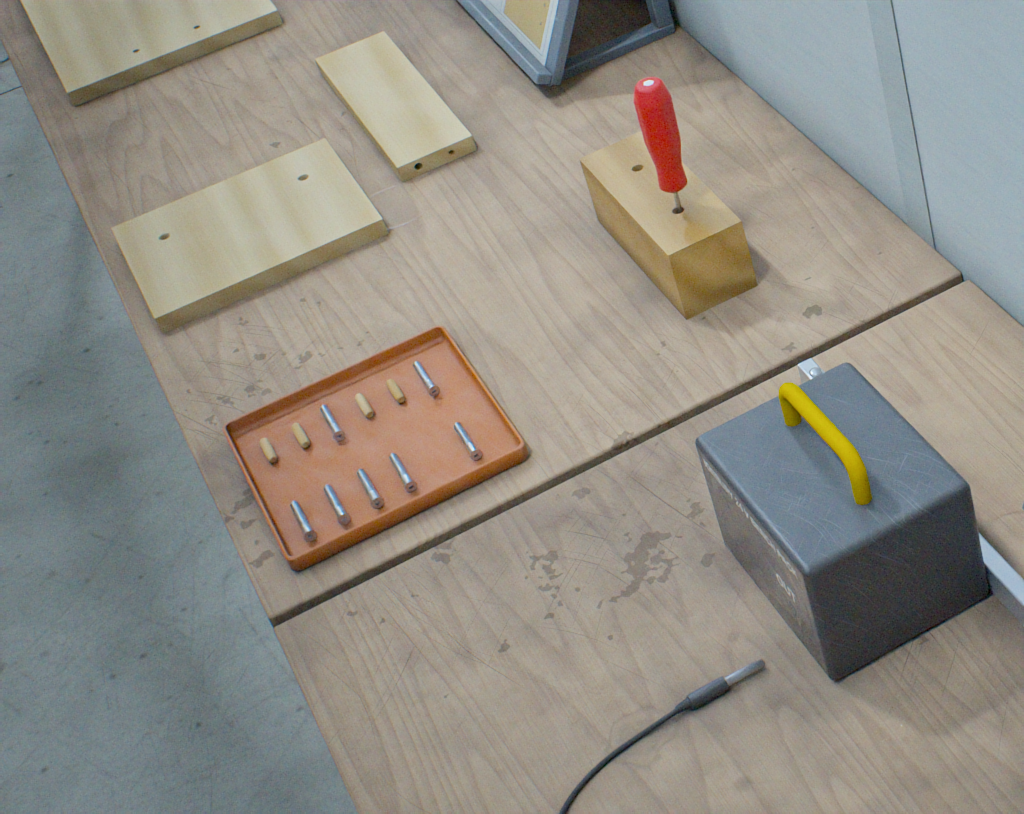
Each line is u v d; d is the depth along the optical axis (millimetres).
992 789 1245
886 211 1755
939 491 1306
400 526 1530
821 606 1289
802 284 1691
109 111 2131
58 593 2859
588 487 1531
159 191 1983
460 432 1592
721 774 1289
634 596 1430
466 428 1606
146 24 2241
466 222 1850
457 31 2148
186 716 2625
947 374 1567
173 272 1830
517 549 1488
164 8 2265
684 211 1682
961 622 1359
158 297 1801
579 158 1906
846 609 1302
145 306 1826
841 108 1758
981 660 1329
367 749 1356
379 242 1847
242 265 1821
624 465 1544
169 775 2548
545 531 1499
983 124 1499
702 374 1617
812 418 1324
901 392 1559
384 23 2189
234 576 2827
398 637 1436
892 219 1744
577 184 1871
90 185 2014
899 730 1294
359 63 2089
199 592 2812
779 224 1766
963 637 1348
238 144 2032
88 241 3600
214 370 1730
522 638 1415
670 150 1635
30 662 2755
